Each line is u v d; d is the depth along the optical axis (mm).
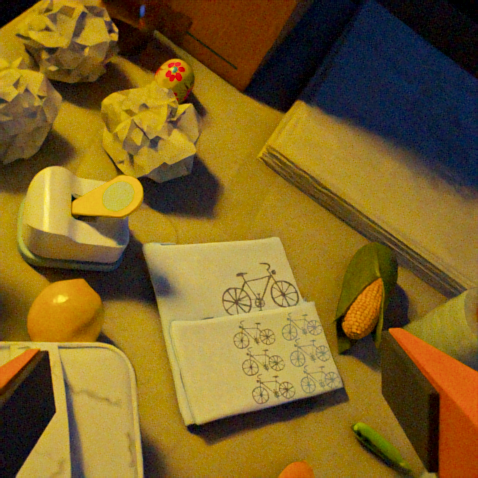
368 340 685
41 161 610
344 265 729
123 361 463
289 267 676
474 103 1015
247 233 685
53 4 622
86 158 637
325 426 601
